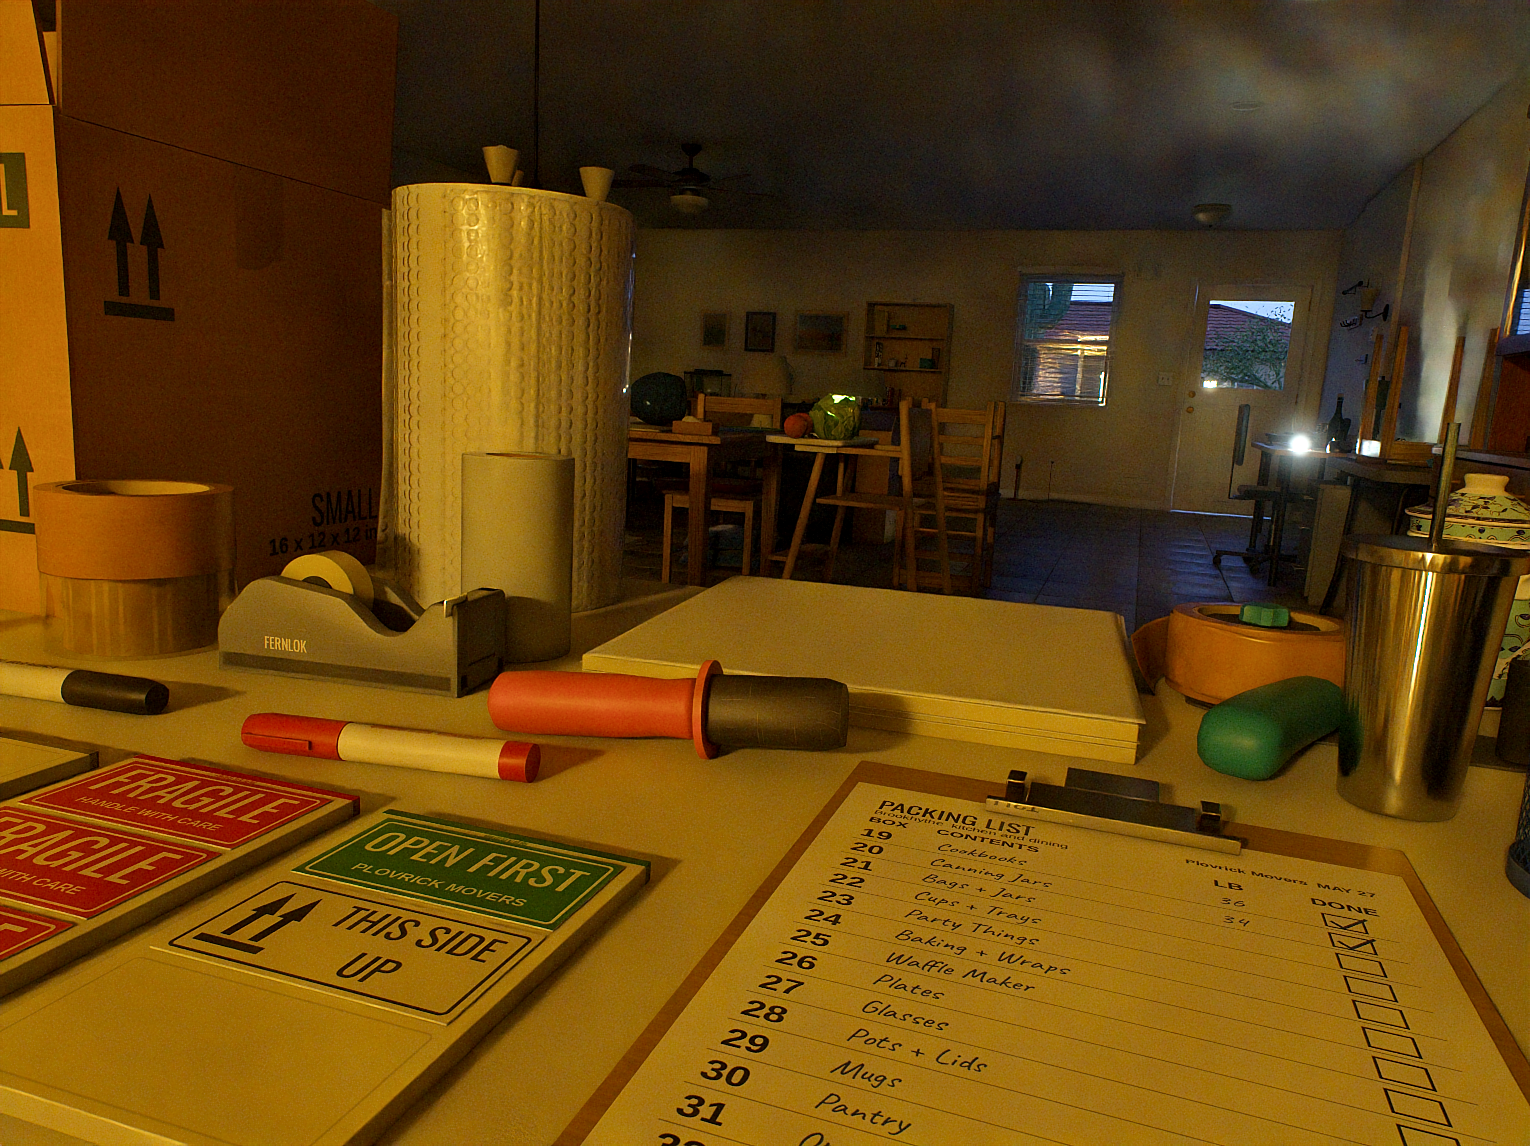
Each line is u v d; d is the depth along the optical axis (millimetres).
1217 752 520
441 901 352
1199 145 6611
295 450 884
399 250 792
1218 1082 287
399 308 799
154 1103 253
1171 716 638
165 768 453
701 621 720
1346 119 5904
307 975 306
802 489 6427
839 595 840
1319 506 5343
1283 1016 320
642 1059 283
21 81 673
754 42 5083
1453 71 5041
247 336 826
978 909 374
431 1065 271
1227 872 417
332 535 934
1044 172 7580
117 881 355
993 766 533
